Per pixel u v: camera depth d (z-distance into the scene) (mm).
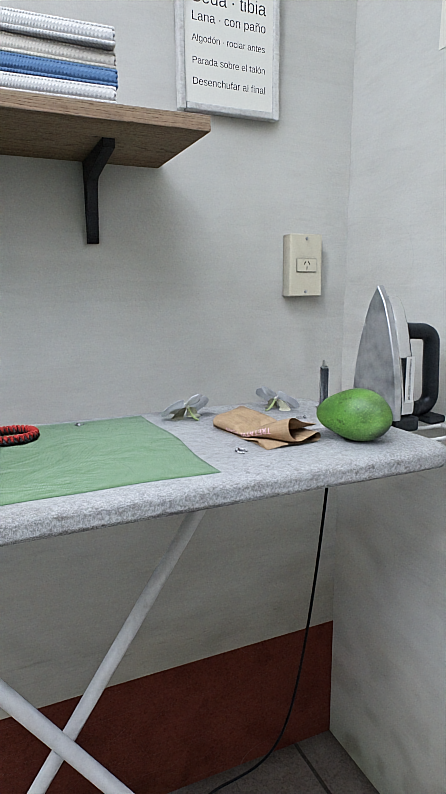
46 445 698
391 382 802
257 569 1176
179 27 888
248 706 1234
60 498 521
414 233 941
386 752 1148
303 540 1212
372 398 674
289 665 1261
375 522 1110
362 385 865
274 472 591
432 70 877
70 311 921
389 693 1120
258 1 937
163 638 1113
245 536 1148
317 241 1053
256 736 1260
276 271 1062
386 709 1134
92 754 1094
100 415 974
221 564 1137
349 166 1085
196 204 974
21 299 886
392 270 999
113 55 676
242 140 986
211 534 1113
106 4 858
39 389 924
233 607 1169
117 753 1117
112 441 714
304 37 998
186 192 963
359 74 1036
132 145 785
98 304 937
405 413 817
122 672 1089
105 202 911
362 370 861
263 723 1261
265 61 961
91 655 1055
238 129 980
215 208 989
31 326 900
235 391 1075
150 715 1133
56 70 648
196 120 710
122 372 976
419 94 905
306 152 1042
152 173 933
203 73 922
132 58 887
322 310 1121
